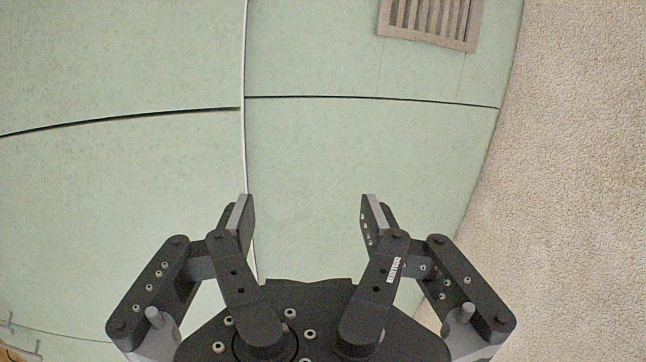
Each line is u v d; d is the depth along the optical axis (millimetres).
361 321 69
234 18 162
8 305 173
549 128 265
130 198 195
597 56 188
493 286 353
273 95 228
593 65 195
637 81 148
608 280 182
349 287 92
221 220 131
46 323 216
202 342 64
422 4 221
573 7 198
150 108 170
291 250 322
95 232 195
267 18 194
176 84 169
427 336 72
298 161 267
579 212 229
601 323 177
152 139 181
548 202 271
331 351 67
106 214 192
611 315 168
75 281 208
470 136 325
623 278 164
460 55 264
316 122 253
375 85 253
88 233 192
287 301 84
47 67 118
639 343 121
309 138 259
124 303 68
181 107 179
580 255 223
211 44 165
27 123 125
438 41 243
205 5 150
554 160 262
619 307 161
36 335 218
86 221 186
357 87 249
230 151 209
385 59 243
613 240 184
